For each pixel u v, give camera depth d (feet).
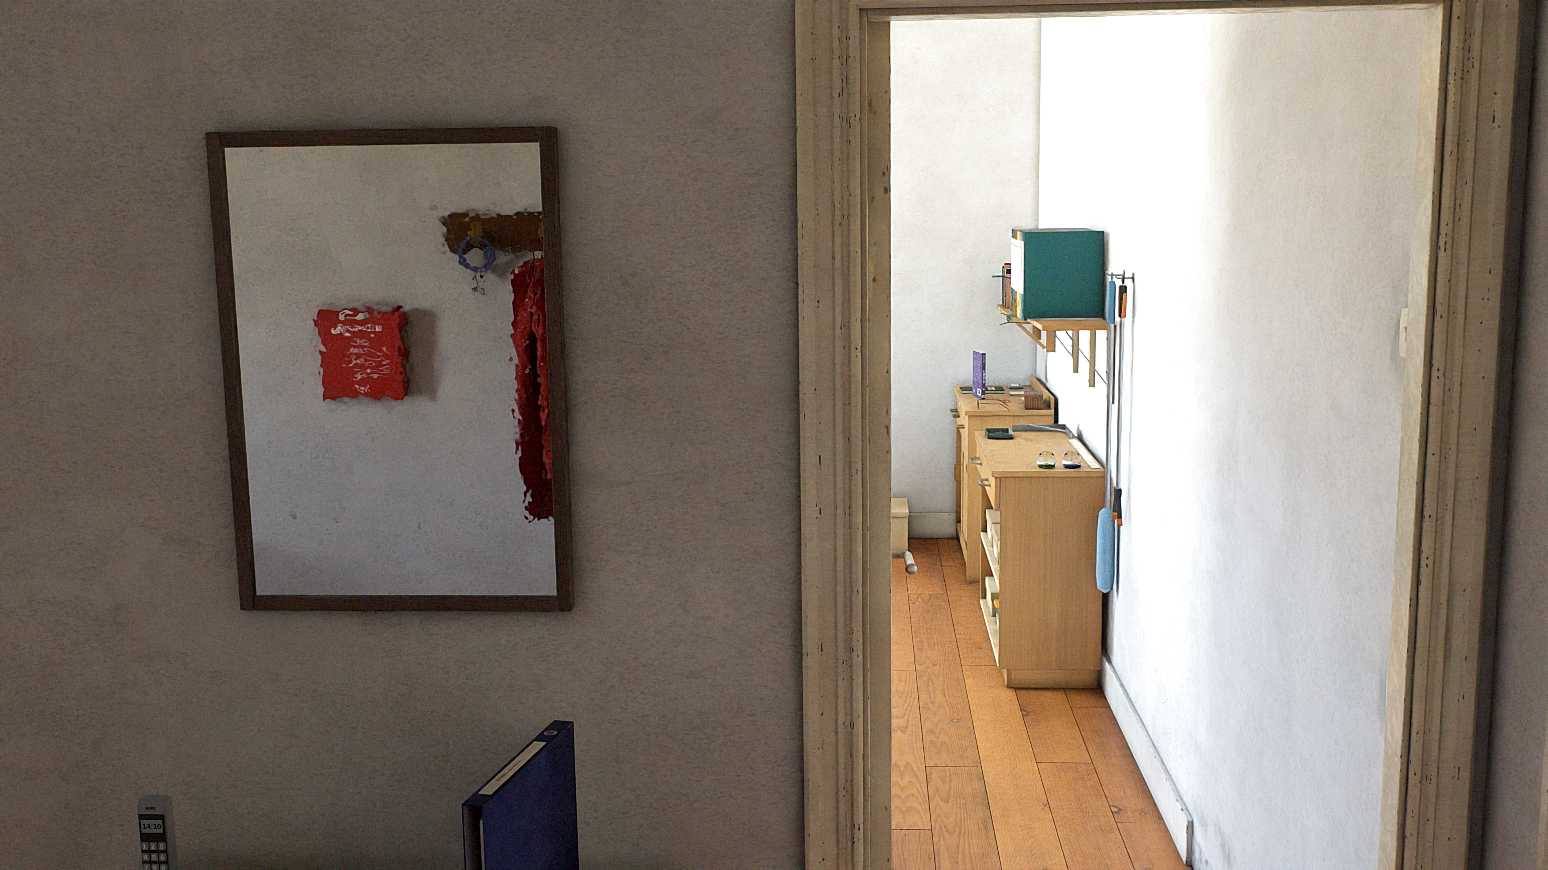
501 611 7.340
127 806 7.634
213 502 7.343
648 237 7.000
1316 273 9.393
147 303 7.202
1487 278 6.731
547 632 7.343
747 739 7.367
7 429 7.349
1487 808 7.144
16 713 7.590
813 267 6.905
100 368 7.269
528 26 6.878
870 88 7.219
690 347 7.071
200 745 7.555
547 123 6.944
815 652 7.200
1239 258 11.338
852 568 7.145
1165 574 14.216
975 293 24.929
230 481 7.320
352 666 7.435
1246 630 11.172
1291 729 9.990
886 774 7.776
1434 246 6.783
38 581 7.467
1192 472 13.013
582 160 6.961
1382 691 8.215
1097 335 18.371
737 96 6.870
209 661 7.479
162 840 7.062
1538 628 6.592
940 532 25.560
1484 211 6.698
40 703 7.572
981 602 20.500
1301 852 9.770
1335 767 9.049
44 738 7.602
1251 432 11.003
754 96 6.865
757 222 6.957
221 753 7.554
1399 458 7.938
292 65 6.975
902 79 24.445
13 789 7.658
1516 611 6.815
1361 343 8.542
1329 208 9.124
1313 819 9.503
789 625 7.260
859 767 7.305
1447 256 6.738
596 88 6.904
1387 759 7.358
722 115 6.888
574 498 7.225
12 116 7.097
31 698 7.571
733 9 6.808
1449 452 6.877
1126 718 16.060
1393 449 8.028
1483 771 7.160
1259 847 10.823
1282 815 10.216
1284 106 10.099
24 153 7.122
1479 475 6.866
